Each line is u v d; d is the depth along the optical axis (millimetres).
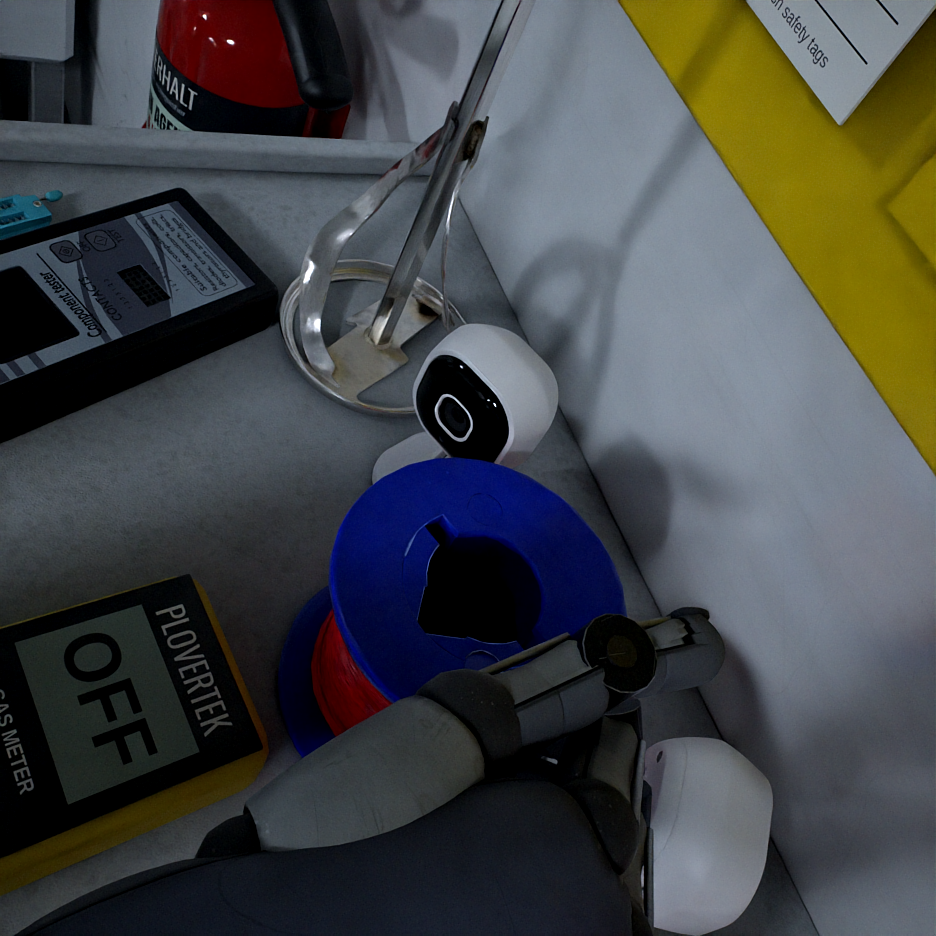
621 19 399
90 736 281
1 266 372
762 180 327
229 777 293
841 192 301
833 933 355
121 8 1186
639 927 175
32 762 273
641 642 201
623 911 168
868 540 321
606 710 204
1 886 267
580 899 161
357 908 144
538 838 161
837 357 323
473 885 152
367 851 151
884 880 332
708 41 342
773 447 352
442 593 342
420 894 148
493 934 151
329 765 163
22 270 374
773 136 322
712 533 385
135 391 391
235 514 375
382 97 598
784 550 353
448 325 383
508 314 490
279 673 341
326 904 143
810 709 351
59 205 431
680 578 405
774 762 370
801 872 365
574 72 430
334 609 278
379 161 505
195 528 366
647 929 176
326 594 363
